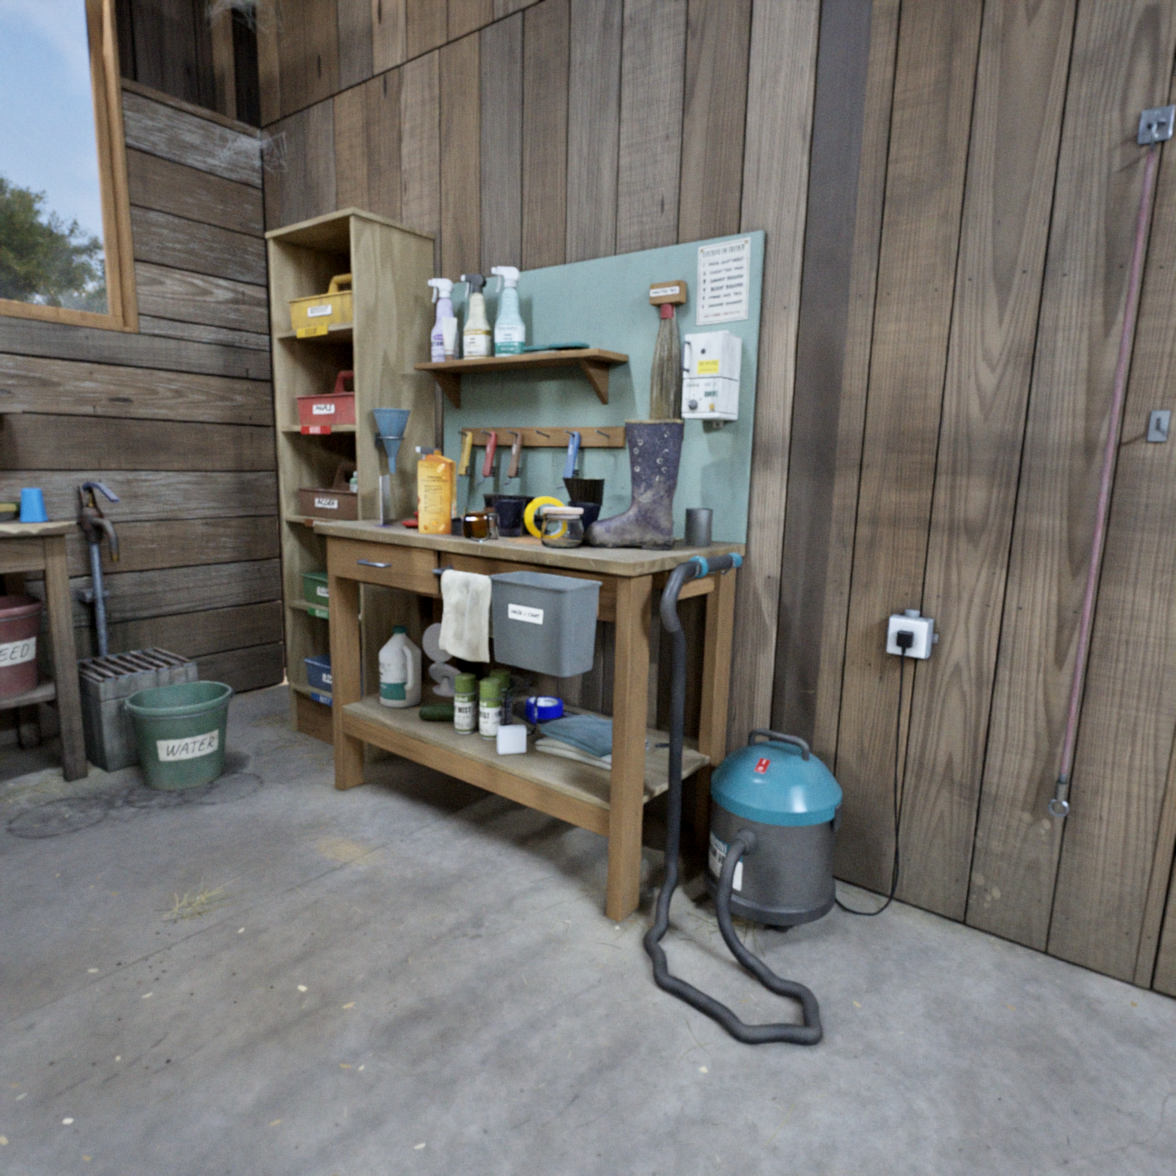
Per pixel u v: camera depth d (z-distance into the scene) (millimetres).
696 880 1991
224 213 3097
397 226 2491
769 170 1882
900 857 1891
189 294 3028
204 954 1646
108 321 2879
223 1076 1326
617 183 2155
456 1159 1181
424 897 1881
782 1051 1417
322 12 2840
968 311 1653
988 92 1581
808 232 1841
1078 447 1560
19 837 2116
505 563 1889
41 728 2806
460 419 2631
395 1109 1269
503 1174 1159
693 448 2087
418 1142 1209
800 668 1991
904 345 1739
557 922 1794
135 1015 1463
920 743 1827
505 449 2518
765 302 1930
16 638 2365
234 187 3116
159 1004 1494
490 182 2439
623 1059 1388
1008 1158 1209
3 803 2314
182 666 2702
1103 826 1615
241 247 3167
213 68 3095
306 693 2876
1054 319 1559
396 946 1690
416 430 2668
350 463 2770
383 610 2651
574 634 1617
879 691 1871
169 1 2942
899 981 1620
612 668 2376
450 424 2664
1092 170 1491
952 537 1728
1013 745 1703
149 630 3066
